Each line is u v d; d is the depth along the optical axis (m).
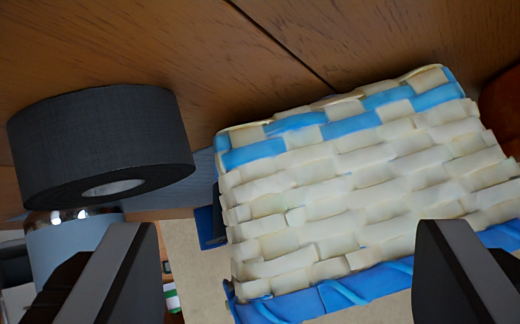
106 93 0.234
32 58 0.194
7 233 1.811
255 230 0.296
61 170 0.227
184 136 0.260
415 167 0.296
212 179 0.554
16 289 1.774
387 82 0.322
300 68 0.283
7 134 0.254
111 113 0.233
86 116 0.230
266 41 0.235
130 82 0.240
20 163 0.240
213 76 0.260
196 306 1.437
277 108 0.349
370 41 0.271
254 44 0.235
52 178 0.228
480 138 0.305
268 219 0.293
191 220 1.463
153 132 0.240
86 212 0.444
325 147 0.303
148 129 0.239
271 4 0.201
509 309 0.069
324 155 0.301
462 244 0.084
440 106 0.310
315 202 0.294
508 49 0.358
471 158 0.296
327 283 0.277
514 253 1.198
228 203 0.320
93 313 0.071
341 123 0.308
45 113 0.232
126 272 0.079
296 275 0.287
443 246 0.084
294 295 0.281
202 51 0.227
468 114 0.311
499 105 0.411
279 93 0.317
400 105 0.310
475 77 0.414
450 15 0.265
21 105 0.233
